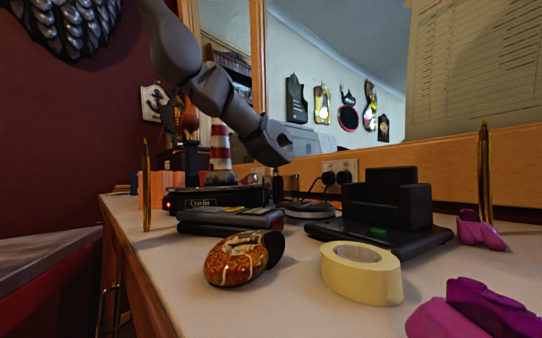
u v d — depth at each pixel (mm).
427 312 100
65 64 1366
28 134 1276
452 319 93
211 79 381
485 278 182
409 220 233
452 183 427
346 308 131
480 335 85
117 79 1502
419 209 242
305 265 187
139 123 1566
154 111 1607
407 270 184
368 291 135
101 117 1443
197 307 137
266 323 119
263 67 966
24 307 242
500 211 401
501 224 359
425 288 159
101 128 1440
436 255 220
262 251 167
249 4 999
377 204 259
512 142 382
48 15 1260
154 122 1626
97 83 1441
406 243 197
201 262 203
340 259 149
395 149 493
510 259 224
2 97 1240
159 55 337
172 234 311
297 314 125
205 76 374
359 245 178
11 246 315
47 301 1319
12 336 1264
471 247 249
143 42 1609
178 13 1740
